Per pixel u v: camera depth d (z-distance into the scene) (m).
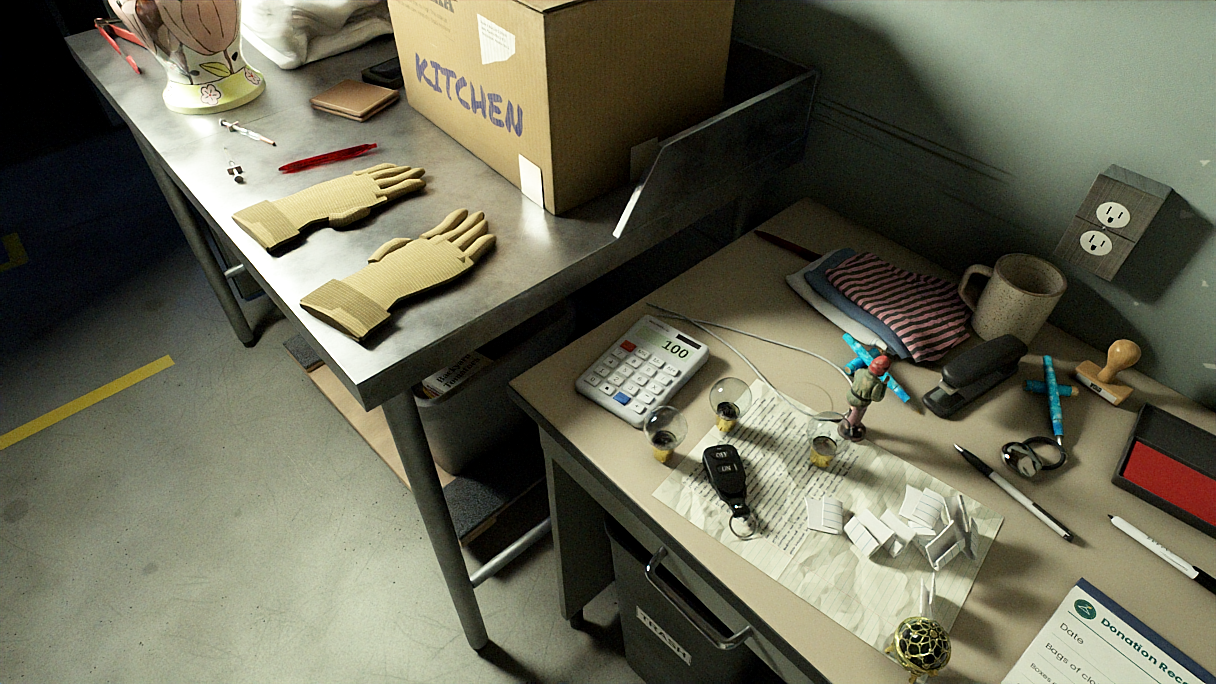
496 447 1.519
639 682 1.306
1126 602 0.636
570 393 0.814
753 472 0.737
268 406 1.771
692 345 0.843
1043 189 0.832
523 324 1.591
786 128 0.994
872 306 0.876
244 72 1.112
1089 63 0.731
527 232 0.867
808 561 0.666
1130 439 0.752
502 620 1.388
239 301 2.052
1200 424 0.785
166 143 1.022
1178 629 0.617
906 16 0.854
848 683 0.587
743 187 1.001
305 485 1.606
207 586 1.430
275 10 1.165
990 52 0.801
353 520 1.544
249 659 1.327
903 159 0.954
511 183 0.945
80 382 1.823
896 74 0.901
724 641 0.675
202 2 0.977
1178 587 0.646
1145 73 0.697
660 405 0.789
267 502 1.573
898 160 0.960
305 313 0.762
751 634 0.683
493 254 0.836
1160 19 0.665
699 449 0.758
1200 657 0.599
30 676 1.293
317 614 1.392
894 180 0.980
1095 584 0.649
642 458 0.750
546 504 1.577
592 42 0.769
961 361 0.773
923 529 0.653
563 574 1.178
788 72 1.007
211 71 1.065
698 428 0.779
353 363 0.710
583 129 0.836
